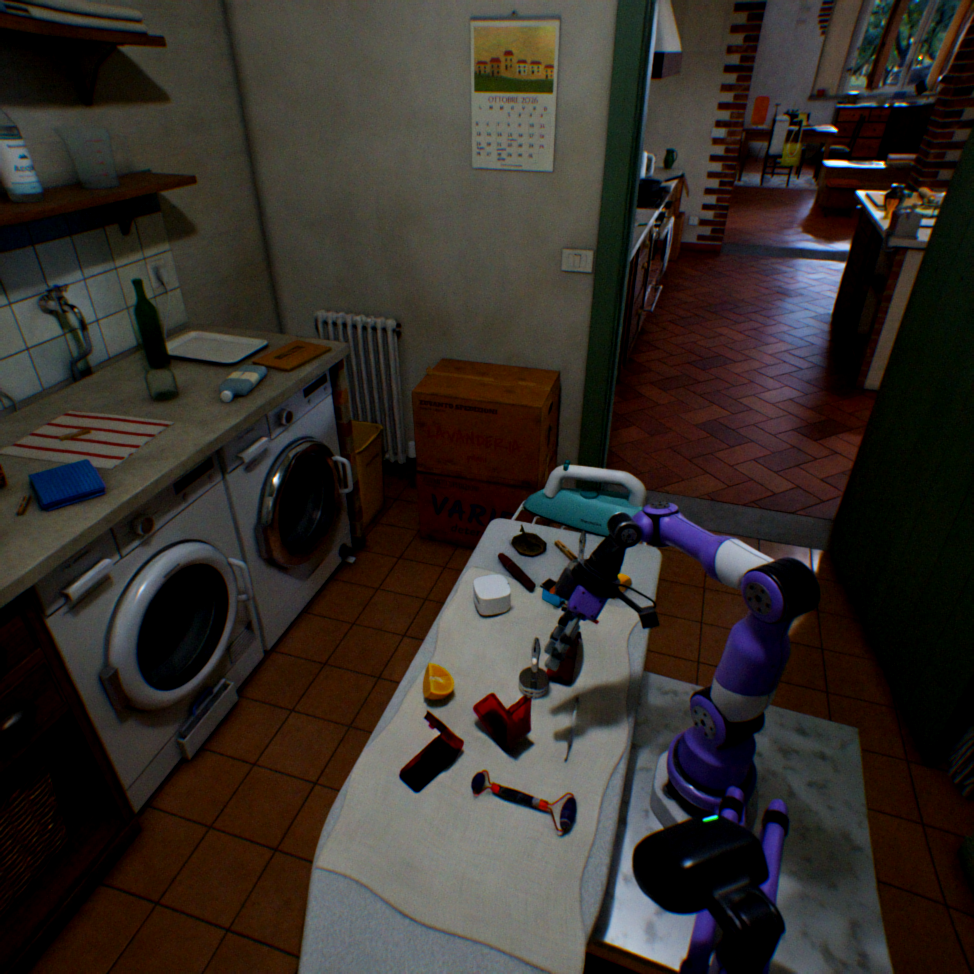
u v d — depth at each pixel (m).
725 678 0.838
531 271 2.622
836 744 1.110
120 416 1.884
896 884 1.719
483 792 0.955
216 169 2.565
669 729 1.133
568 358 2.757
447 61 2.341
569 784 0.966
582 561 0.949
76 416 1.885
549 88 2.283
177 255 2.452
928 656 2.009
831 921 0.888
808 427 3.782
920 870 1.749
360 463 2.786
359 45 2.401
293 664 2.317
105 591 1.612
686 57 6.289
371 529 2.971
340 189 2.693
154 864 1.754
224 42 2.499
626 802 1.024
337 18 2.379
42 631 1.429
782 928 0.453
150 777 1.880
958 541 1.900
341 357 2.349
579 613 0.935
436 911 0.824
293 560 2.300
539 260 2.591
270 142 2.683
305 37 2.443
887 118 12.041
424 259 2.732
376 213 2.697
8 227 1.859
